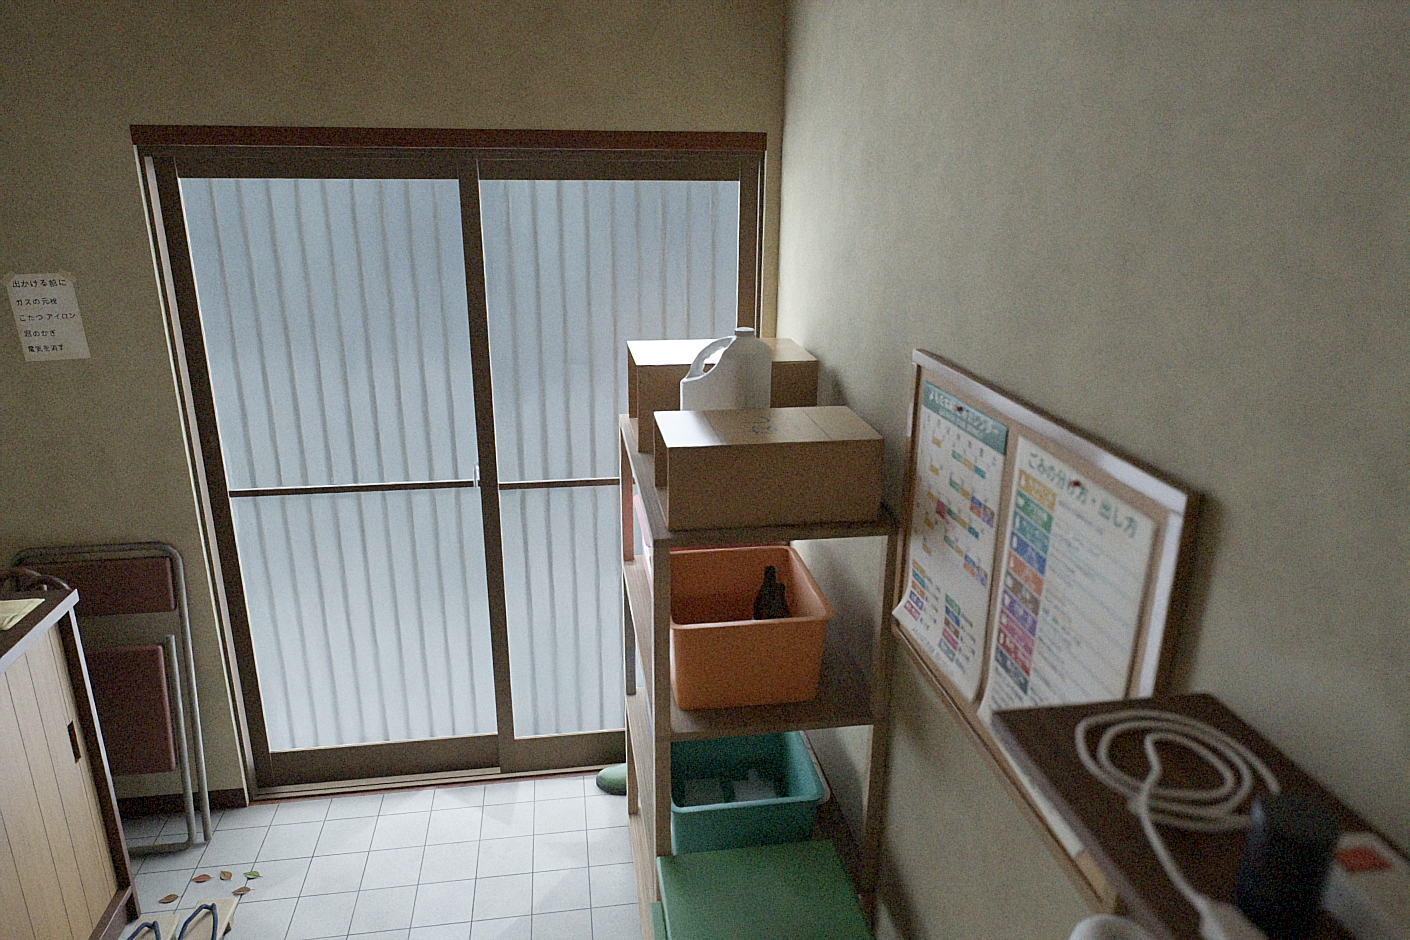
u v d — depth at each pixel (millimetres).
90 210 2242
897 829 1778
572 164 2406
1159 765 767
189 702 2571
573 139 2356
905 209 1608
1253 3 802
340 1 2187
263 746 2815
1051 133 1132
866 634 1915
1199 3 868
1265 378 806
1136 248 977
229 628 2677
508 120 2323
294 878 2520
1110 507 1018
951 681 1429
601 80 2327
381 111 2273
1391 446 687
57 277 2275
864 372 1859
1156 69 933
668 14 2304
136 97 2184
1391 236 679
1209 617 889
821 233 2116
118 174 2227
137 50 2155
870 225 1788
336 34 2207
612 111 2353
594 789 2883
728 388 1841
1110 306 1027
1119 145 998
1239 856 682
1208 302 872
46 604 2048
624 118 2363
